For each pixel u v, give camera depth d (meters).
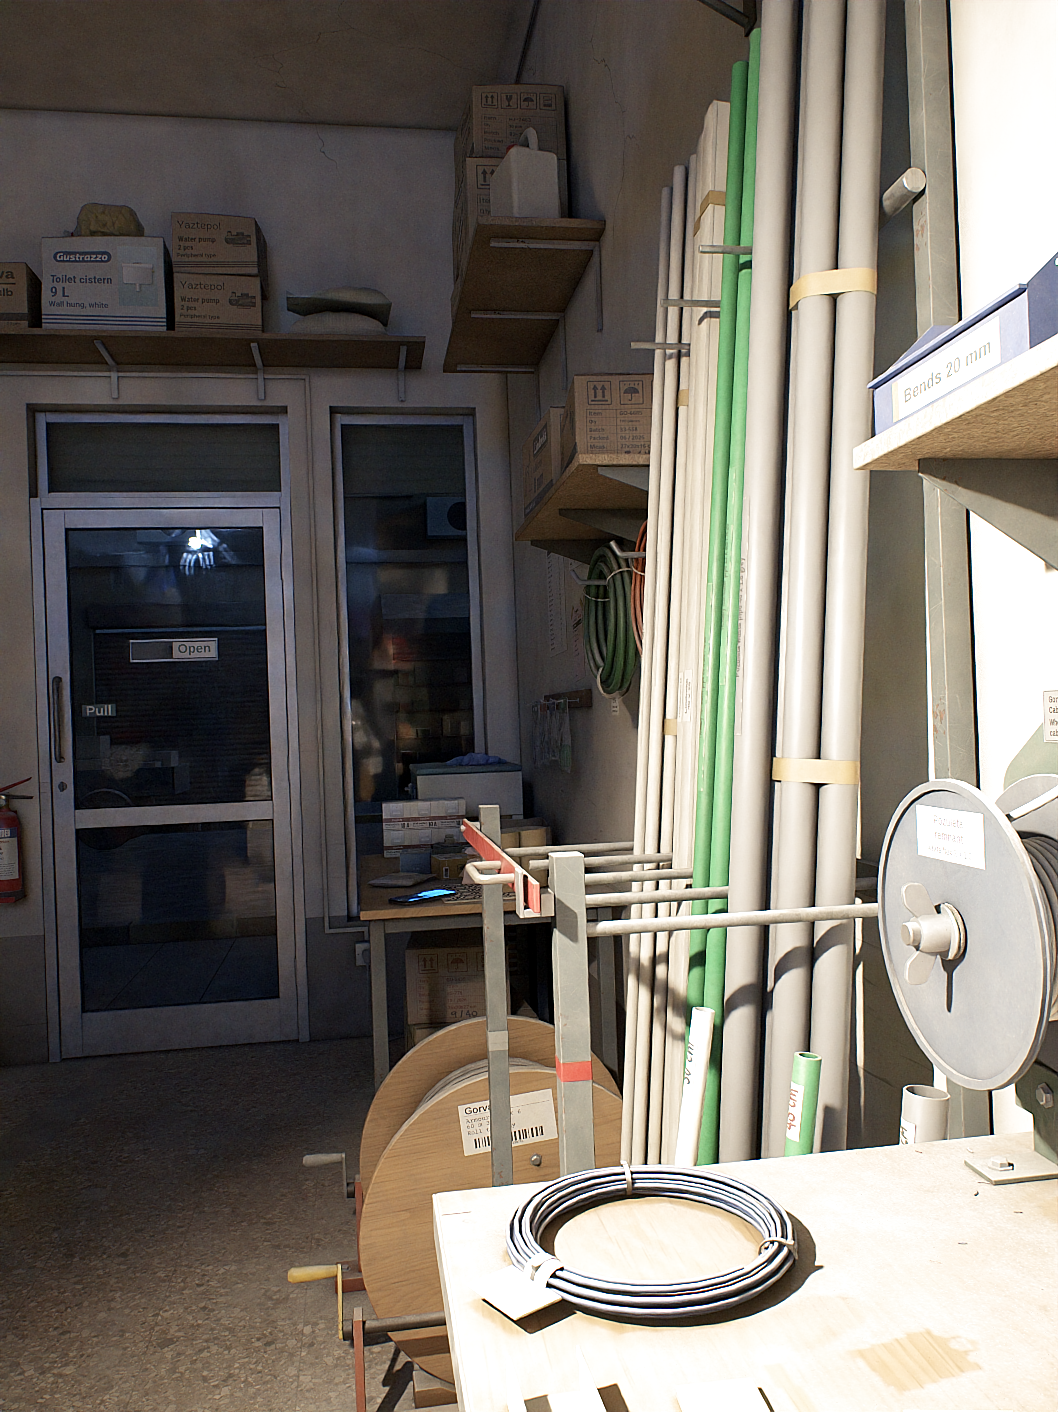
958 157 1.107
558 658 3.417
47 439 4.152
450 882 2.887
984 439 0.784
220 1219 2.676
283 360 4.098
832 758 1.125
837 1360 0.592
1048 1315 0.628
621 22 2.393
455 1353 0.625
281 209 4.181
